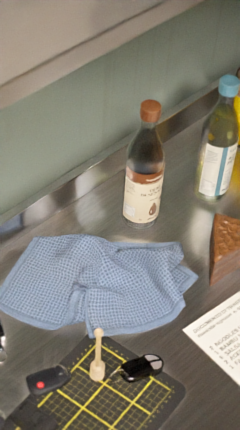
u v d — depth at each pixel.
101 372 1.163
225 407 1.158
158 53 1.424
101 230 1.384
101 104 1.382
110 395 1.160
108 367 1.193
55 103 1.287
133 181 1.309
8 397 1.153
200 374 1.194
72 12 0.862
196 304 1.284
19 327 1.237
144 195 1.323
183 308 1.277
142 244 1.362
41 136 1.308
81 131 1.383
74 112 1.338
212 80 1.621
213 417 1.146
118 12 0.866
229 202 1.444
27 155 1.309
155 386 1.174
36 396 1.147
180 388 1.173
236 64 1.658
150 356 1.195
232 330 1.250
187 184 1.471
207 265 1.341
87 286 1.244
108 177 1.464
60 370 1.168
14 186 1.329
